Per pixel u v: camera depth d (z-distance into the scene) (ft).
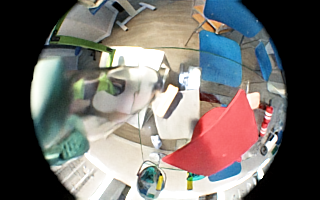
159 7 1.927
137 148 4.099
